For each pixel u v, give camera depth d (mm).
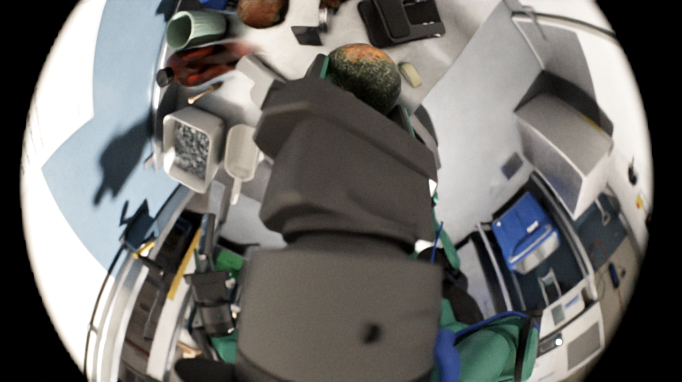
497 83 1037
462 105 1194
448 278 508
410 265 56
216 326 330
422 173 112
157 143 423
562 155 675
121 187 322
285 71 397
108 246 282
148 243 427
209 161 448
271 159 117
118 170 293
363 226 70
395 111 168
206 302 356
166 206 642
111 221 294
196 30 227
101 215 246
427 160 119
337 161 80
